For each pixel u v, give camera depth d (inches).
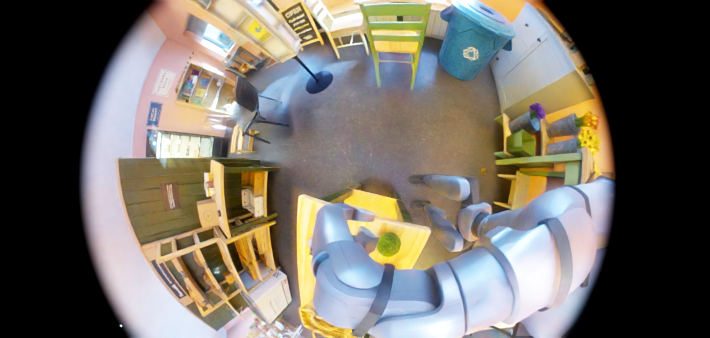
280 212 59.22
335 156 46.63
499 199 25.36
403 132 38.10
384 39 15.34
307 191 52.00
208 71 34.18
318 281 2.35
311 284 16.80
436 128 33.83
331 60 42.76
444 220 19.24
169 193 14.38
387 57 34.62
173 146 33.20
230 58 38.49
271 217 55.99
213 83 48.41
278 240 63.21
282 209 58.41
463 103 27.74
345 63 40.93
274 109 56.06
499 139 23.15
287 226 58.63
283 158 55.16
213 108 58.21
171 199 15.20
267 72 58.93
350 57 39.71
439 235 17.07
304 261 16.32
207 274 22.62
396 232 11.75
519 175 14.48
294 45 21.44
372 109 40.48
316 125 48.08
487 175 27.60
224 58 37.71
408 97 35.50
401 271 2.87
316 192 50.60
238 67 60.74
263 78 60.46
